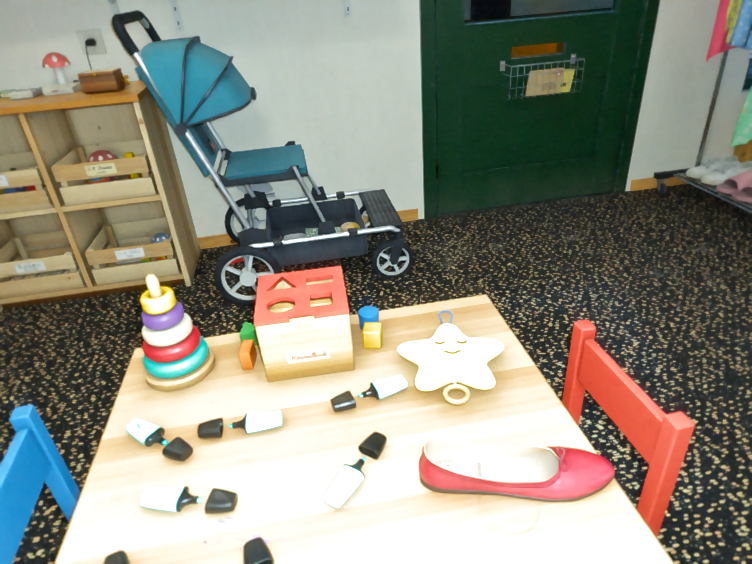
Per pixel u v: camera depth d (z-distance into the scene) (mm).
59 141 2024
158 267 2149
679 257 2138
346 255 2092
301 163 1956
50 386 1693
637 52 2419
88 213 2196
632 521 616
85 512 678
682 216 2469
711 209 2514
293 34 2136
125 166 1932
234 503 661
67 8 1960
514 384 832
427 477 657
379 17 2161
